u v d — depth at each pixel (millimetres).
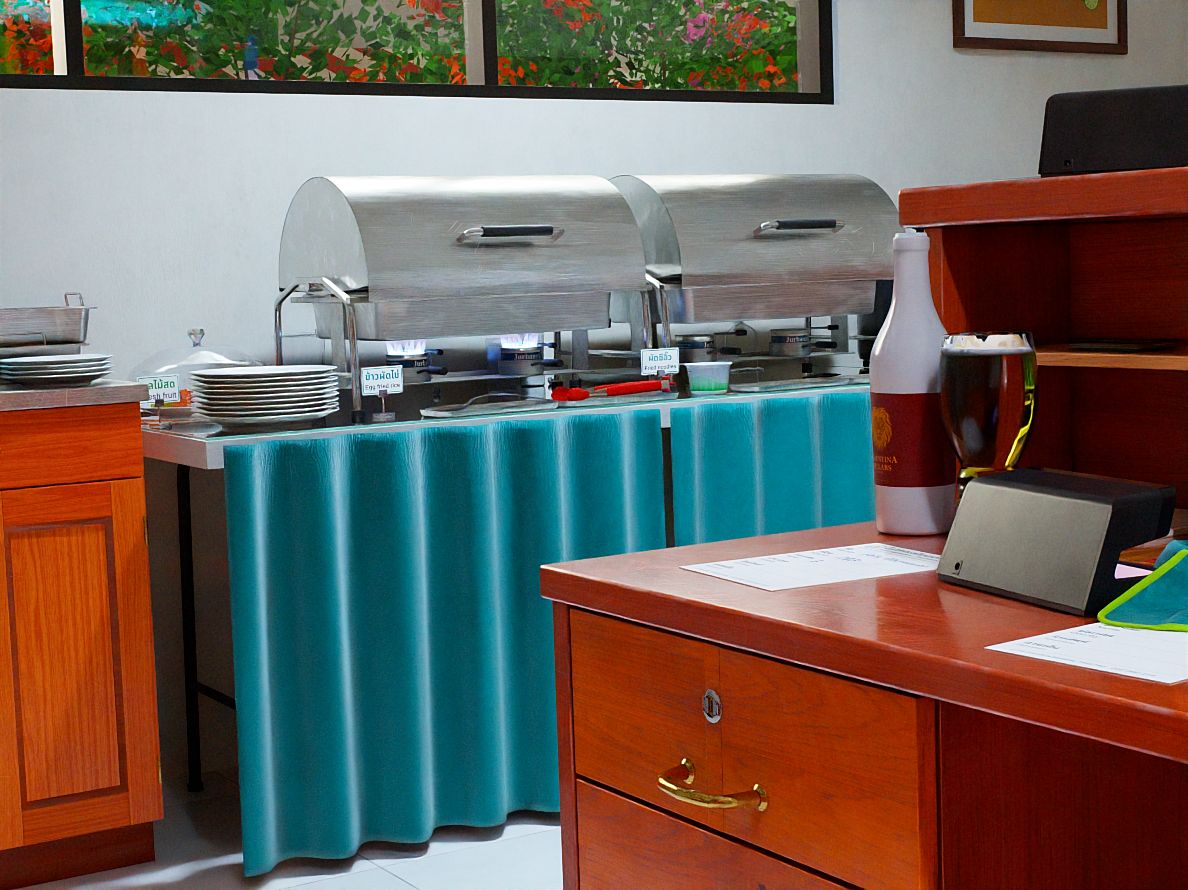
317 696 3179
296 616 3182
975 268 1884
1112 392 1920
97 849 3257
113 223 3720
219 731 3905
